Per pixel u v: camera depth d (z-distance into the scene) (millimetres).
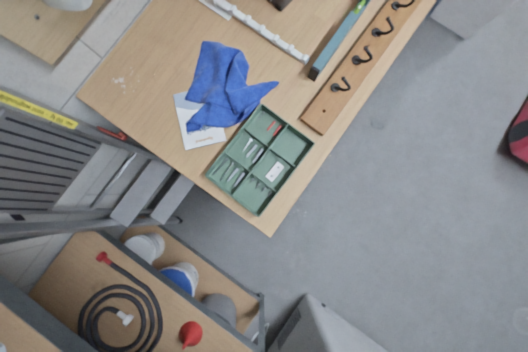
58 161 606
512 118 1502
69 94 580
